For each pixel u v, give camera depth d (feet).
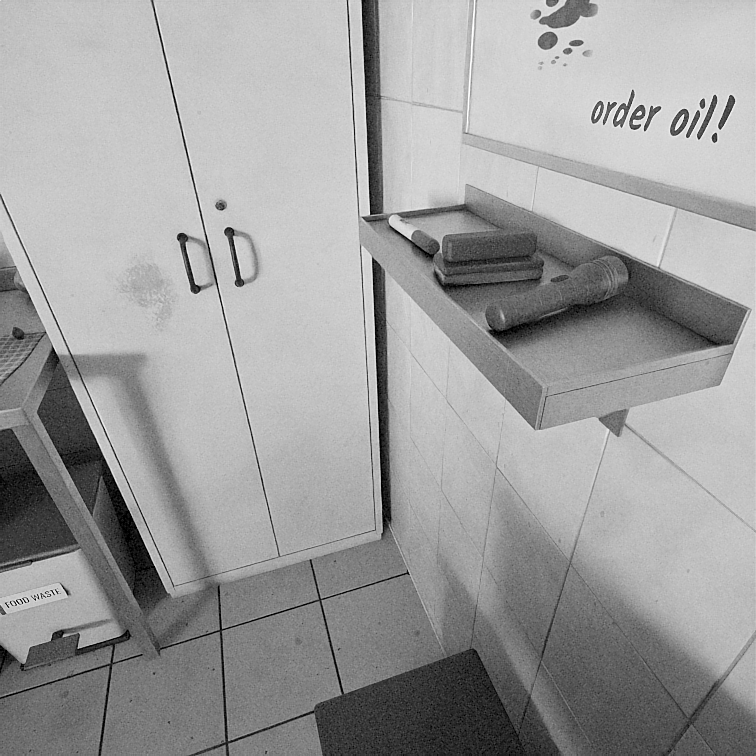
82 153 2.825
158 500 4.292
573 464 1.996
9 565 3.707
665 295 1.384
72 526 3.473
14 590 3.911
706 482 1.395
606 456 1.789
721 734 1.526
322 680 4.329
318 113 3.087
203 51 2.749
